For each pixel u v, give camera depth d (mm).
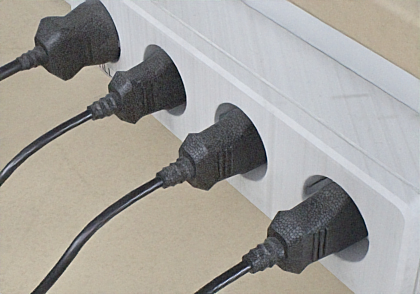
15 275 447
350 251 373
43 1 650
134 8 449
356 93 371
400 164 336
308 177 368
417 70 305
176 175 392
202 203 468
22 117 546
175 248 446
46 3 647
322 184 380
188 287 426
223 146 392
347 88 375
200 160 390
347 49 382
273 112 372
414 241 329
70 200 484
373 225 340
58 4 644
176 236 453
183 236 452
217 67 400
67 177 498
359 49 375
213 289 345
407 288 347
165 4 445
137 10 447
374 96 368
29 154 431
